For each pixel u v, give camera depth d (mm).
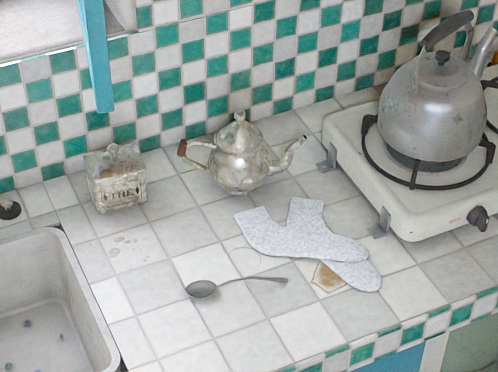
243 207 1788
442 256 1702
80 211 1774
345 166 1826
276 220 1764
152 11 1692
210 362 1523
